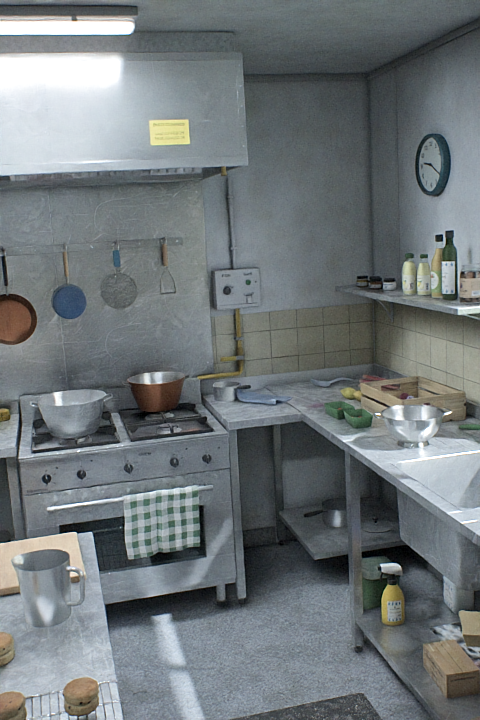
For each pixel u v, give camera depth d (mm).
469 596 3129
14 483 3332
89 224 3839
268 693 2980
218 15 2749
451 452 2870
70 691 1408
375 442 3050
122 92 2904
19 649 1684
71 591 1940
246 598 3738
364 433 3184
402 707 2849
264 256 4084
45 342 3879
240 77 2998
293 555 4184
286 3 2646
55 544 2181
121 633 3483
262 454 4258
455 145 3291
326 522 4050
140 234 3907
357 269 4221
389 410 3070
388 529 3930
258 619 3535
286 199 4064
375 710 2837
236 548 3630
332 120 4056
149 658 3268
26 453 3300
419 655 2873
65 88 2854
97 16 2545
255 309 4118
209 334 4075
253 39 3146
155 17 2728
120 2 2521
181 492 3372
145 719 2866
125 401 3936
